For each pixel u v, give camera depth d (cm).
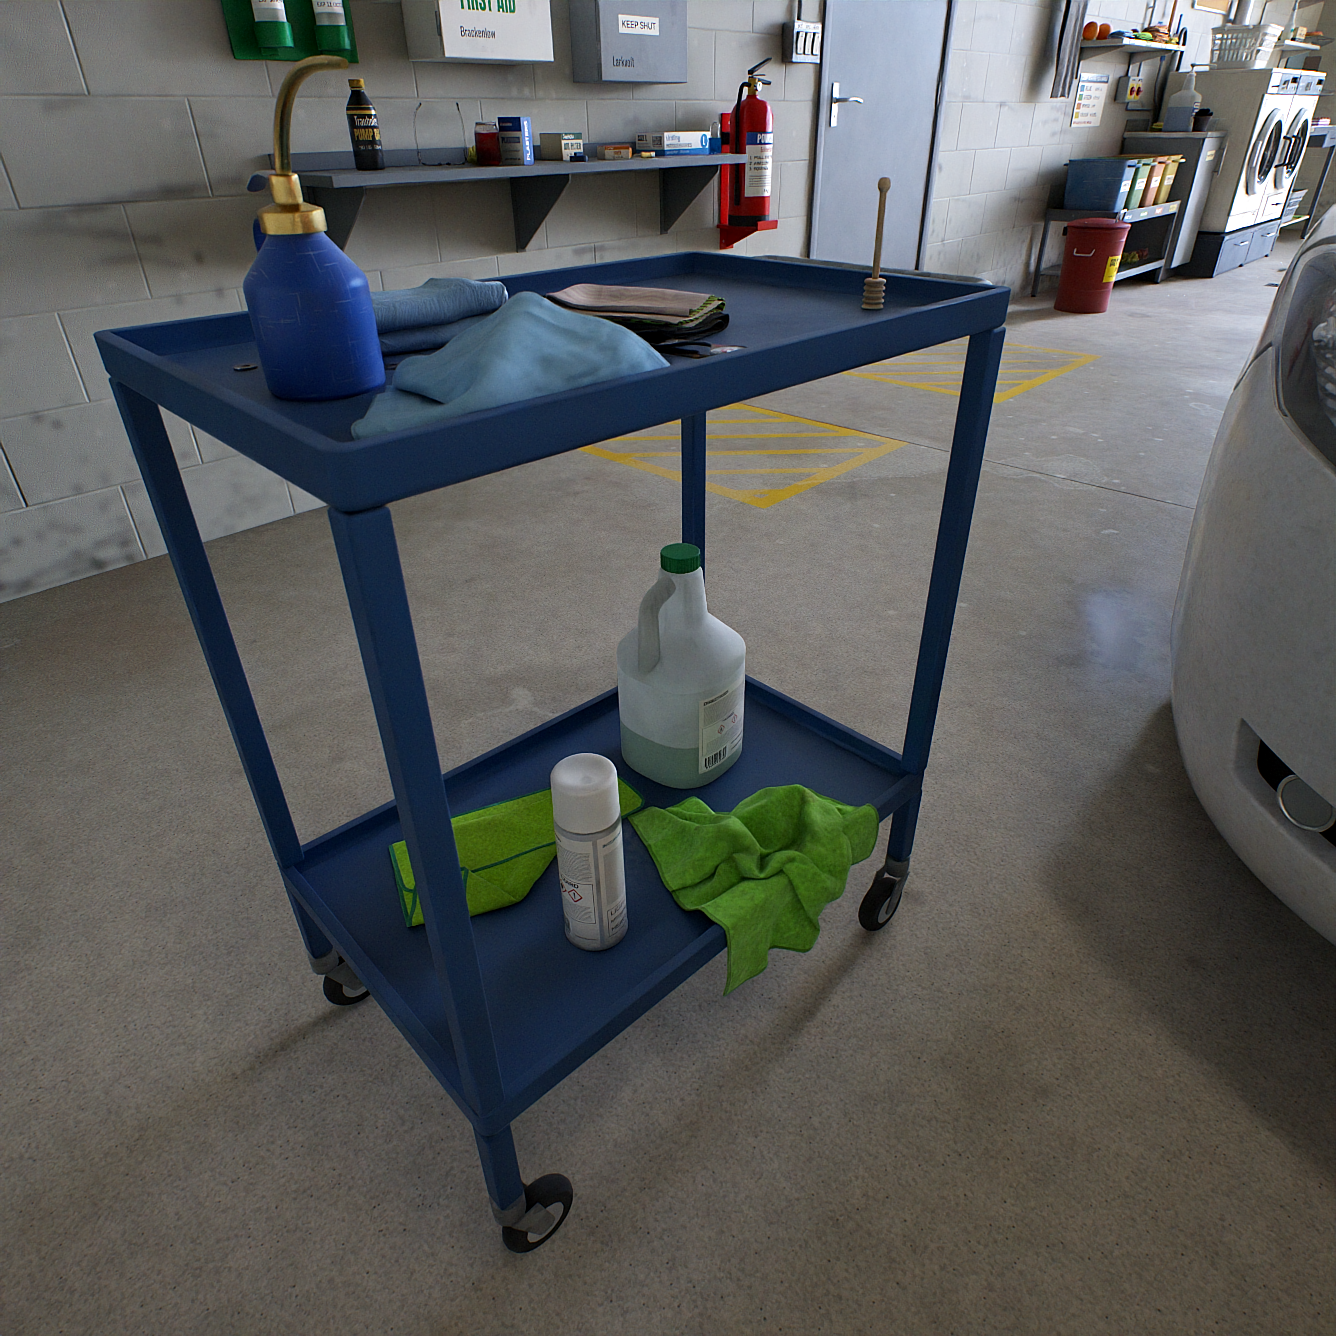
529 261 279.6
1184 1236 87.5
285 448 45.7
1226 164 568.4
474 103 248.1
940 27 389.3
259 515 245.7
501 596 207.9
